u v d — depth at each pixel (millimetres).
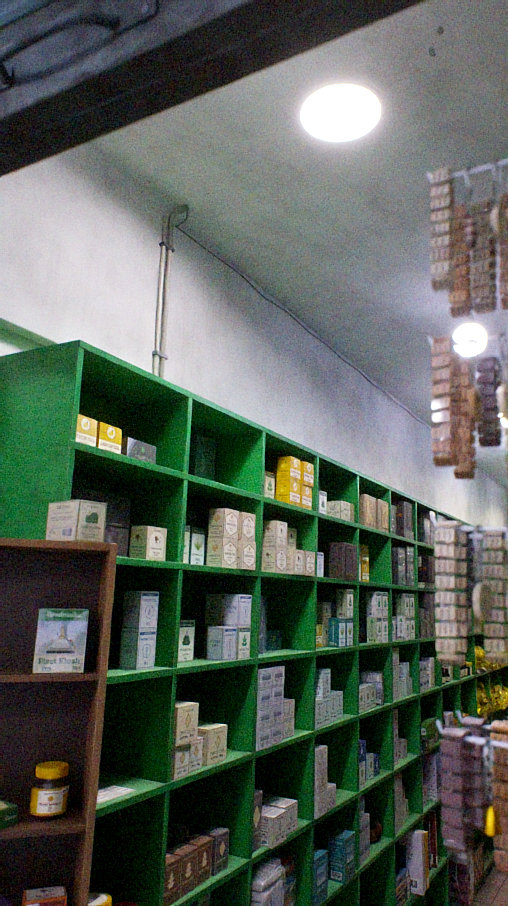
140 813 1779
